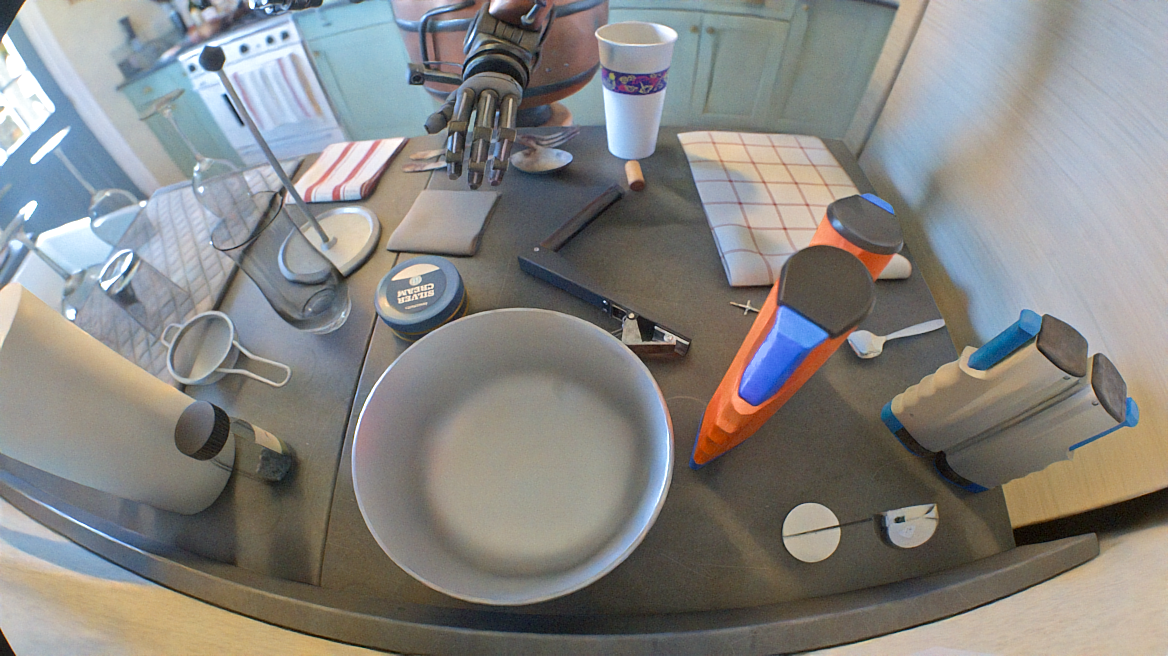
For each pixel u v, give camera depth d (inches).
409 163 20.98
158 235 18.94
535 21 14.20
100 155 50.21
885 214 7.95
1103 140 8.51
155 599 5.69
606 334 11.02
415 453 11.76
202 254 17.72
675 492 12.42
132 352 14.37
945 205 17.74
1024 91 11.43
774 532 11.68
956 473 11.66
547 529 11.63
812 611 8.19
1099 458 9.37
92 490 10.76
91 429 6.72
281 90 59.62
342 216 18.68
